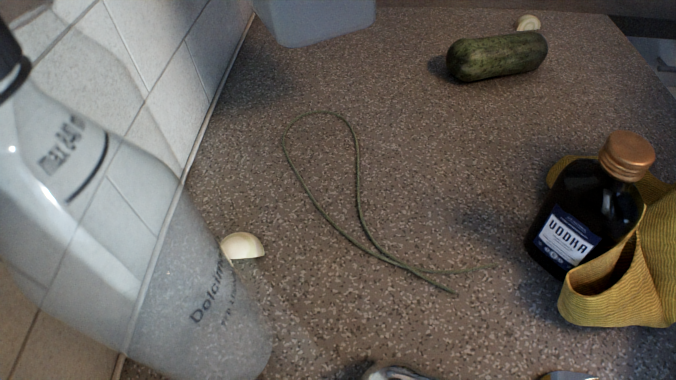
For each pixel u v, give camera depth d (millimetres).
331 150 417
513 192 362
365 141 421
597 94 442
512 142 402
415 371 230
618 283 237
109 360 279
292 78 506
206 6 457
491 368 266
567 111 426
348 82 490
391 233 347
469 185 372
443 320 293
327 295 316
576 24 551
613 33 531
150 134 348
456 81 474
